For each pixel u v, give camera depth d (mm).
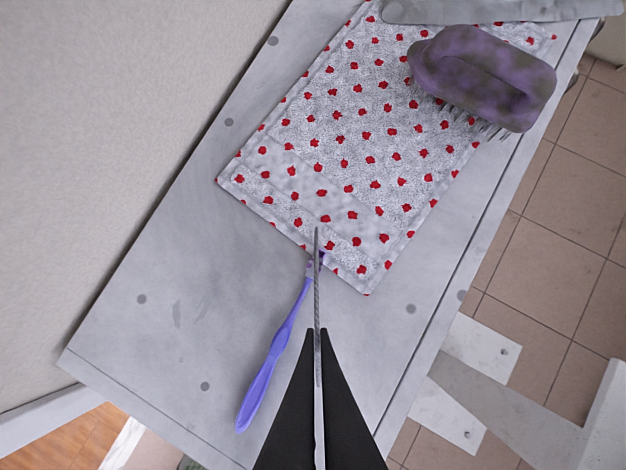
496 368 1092
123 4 207
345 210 319
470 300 1146
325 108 339
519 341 1115
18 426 306
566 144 1232
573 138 1235
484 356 1100
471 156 327
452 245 312
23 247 229
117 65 225
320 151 330
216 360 302
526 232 1179
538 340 1113
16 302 248
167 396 299
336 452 85
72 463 1104
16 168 198
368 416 289
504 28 347
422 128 330
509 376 1086
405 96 337
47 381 332
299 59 354
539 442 554
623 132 1231
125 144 267
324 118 337
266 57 356
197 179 335
